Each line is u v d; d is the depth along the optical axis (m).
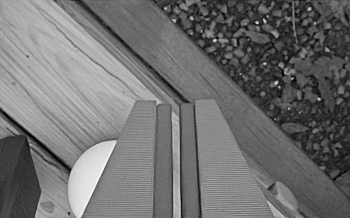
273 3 1.406
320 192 1.291
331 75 1.471
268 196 0.634
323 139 1.545
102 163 0.549
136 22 1.148
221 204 0.077
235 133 1.237
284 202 0.699
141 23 1.148
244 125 1.230
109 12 1.140
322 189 1.289
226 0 1.411
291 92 1.486
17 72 0.566
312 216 1.280
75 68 0.565
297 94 1.495
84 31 0.554
